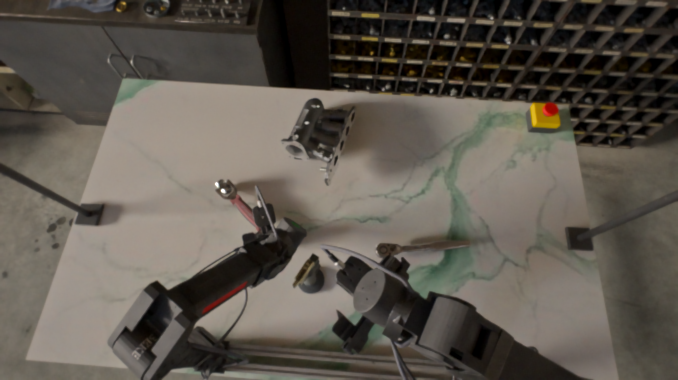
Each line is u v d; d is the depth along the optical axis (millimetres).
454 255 1001
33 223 1979
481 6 1403
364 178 1085
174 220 1039
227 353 653
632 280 1865
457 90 1825
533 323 938
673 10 1376
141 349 527
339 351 914
